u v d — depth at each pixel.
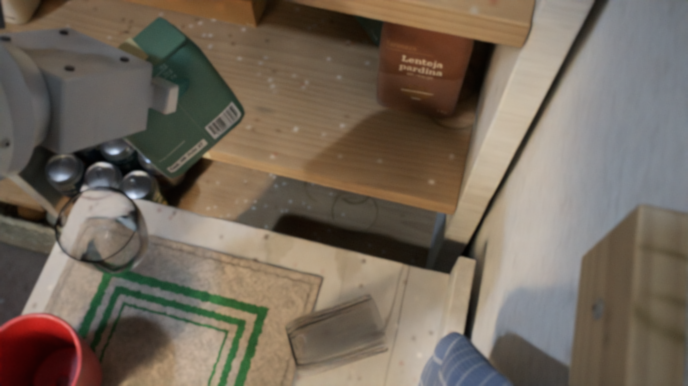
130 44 0.482
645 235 0.209
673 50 0.265
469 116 0.761
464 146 0.744
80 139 0.396
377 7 0.442
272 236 0.762
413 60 0.665
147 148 0.499
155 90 0.441
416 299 0.728
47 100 0.372
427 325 0.716
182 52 0.473
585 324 0.241
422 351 0.704
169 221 0.771
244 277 0.738
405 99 0.735
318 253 0.753
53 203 1.183
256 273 0.740
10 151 0.342
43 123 0.375
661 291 0.201
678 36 0.263
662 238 0.208
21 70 0.361
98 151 1.151
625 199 0.282
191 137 0.524
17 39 0.405
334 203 1.193
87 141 0.402
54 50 0.404
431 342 0.708
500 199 0.681
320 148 0.744
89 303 0.726
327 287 0.735
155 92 0.442
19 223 1.454
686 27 0.257
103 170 1.100
